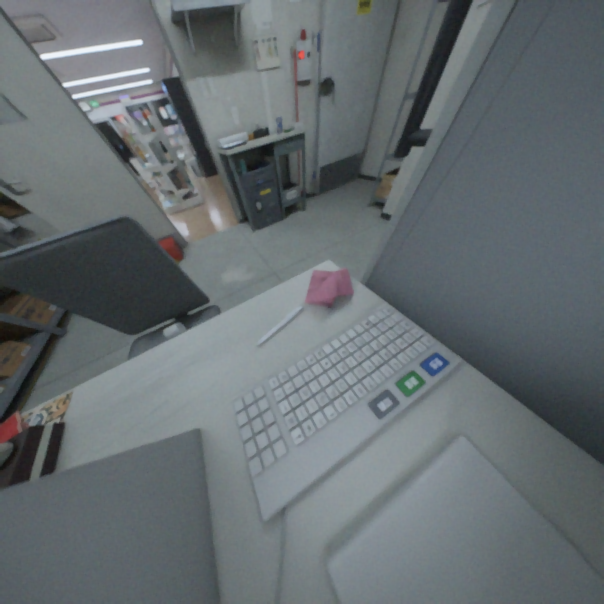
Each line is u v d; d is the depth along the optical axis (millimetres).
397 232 253
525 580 115
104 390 287
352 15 1375
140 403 261
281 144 1537
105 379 300
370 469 173
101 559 92
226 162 1752
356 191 2360
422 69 1552
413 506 144
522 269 158
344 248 1537
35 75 963
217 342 310
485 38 119
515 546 124
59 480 93
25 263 381
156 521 124
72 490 95
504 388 224
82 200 1380
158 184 2913
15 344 1174
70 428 255
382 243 290
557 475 149
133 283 519
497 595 113
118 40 3407
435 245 216
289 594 136
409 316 313
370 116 2058
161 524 126
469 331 229
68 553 83
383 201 1806
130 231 421
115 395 277
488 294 191
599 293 128
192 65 1226
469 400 194
